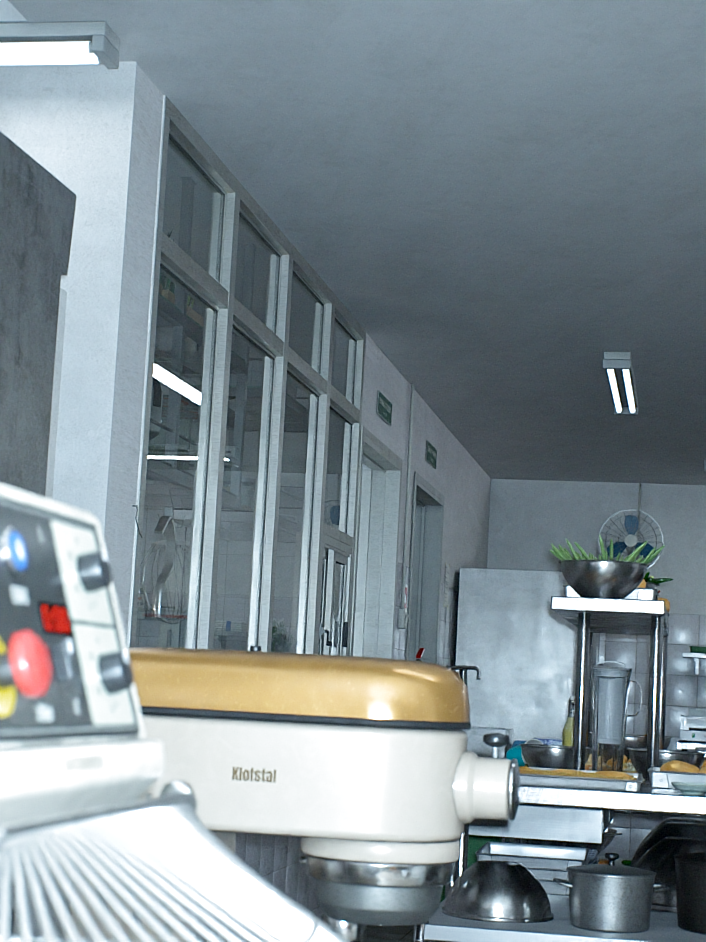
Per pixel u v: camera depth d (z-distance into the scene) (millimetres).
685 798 3932
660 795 3943
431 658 9445
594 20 3763
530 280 6153
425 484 8888
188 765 2454
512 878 4181
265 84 4274
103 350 4085
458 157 4778
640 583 4869
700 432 9397
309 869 2481
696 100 4229
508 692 10067
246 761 2440
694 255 5693
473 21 3804
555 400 8620
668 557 11635
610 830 6091
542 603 10096
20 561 1148
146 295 4304
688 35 3820
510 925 4076
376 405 7495
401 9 3758
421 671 2458
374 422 7459
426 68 4107
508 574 10152
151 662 2495
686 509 11653
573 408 8830
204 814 2442
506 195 5119
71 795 1163
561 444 10112
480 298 6474
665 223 5330
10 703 1075
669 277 6005
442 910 4270
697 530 11624
